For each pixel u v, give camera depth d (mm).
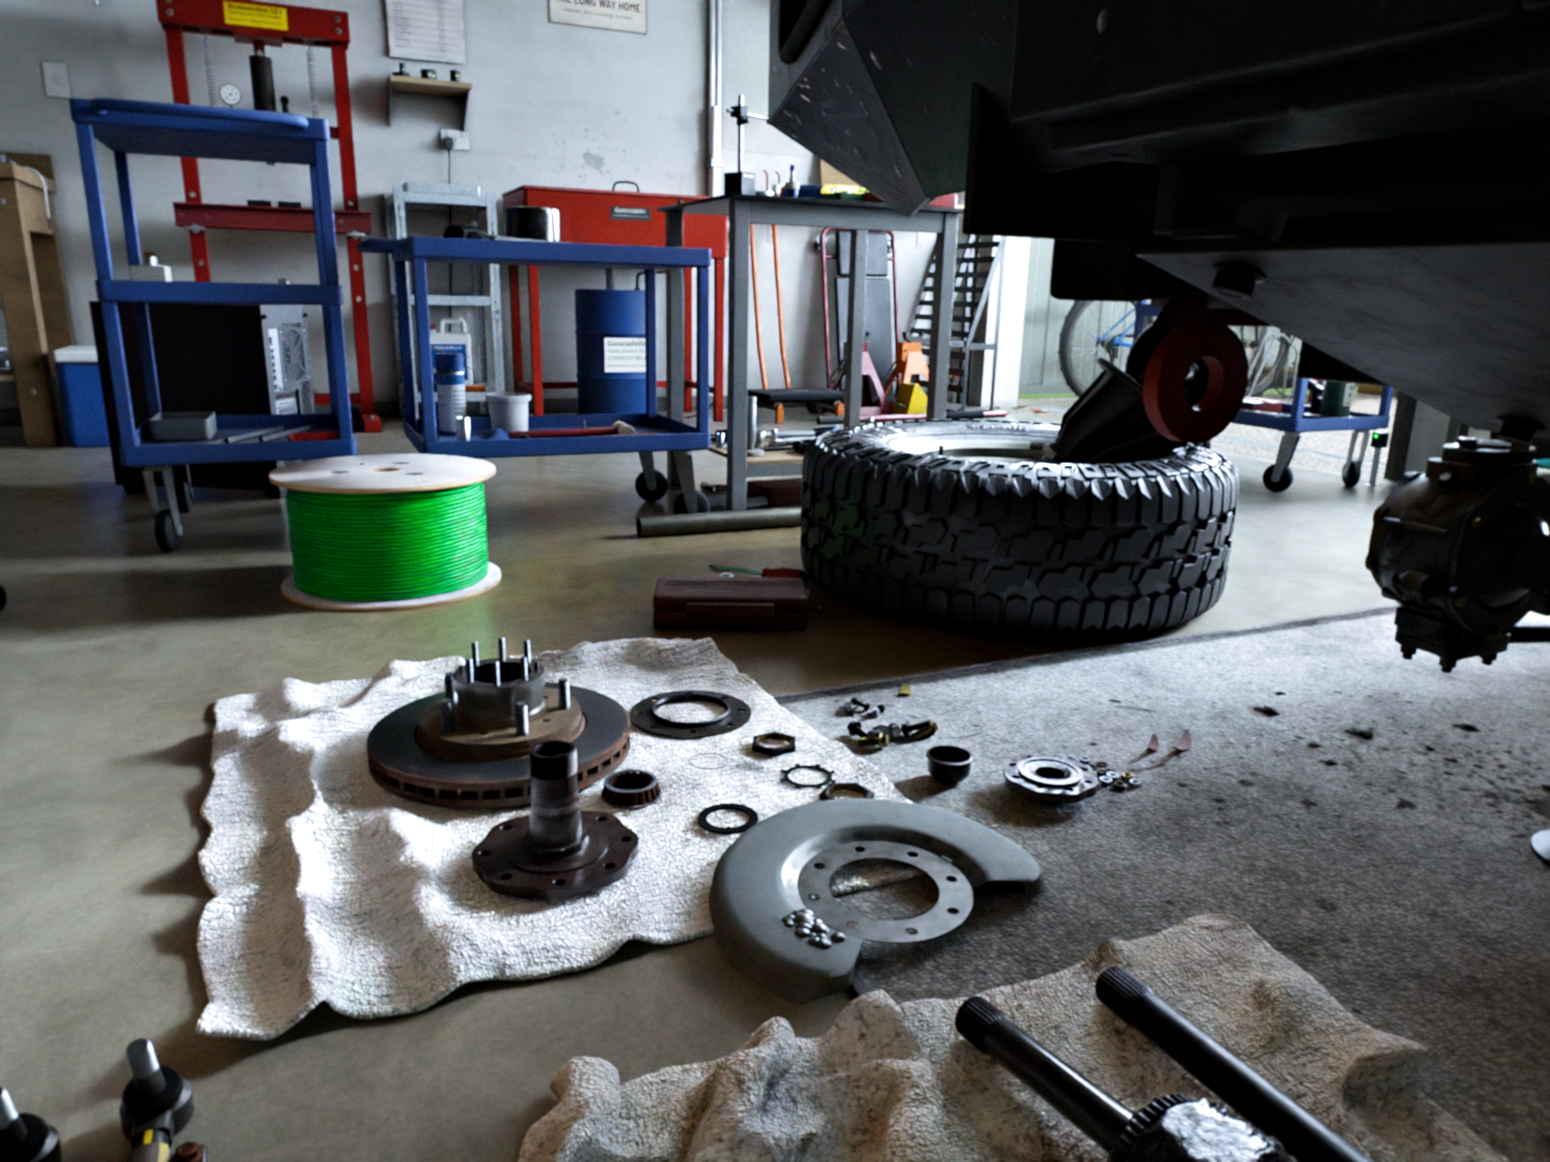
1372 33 266
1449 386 502
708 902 993
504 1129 727
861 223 2615
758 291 5171
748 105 4923
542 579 2100
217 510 2658
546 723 1260
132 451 2113
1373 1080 759
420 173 4428
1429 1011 866
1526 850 1128
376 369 4548
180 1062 781
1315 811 1204
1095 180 524
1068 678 1609
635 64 4671
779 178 5001
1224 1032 825
